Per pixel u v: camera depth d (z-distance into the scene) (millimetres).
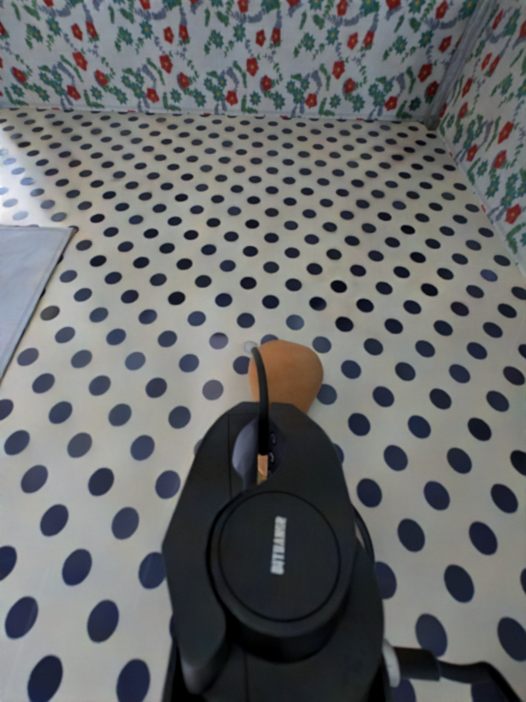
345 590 70
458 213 408
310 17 436
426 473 233
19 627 183
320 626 64
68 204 405
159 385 268
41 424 248
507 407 262
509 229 368
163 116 549
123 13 440
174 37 461
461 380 275
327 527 86
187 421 251
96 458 235
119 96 534
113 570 198
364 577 84
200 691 61
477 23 424
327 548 80
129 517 214
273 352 216
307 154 485
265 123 540
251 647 67
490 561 204
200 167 459
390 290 332
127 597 191
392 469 234
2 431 245
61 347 287
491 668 90
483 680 89
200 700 64
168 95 530
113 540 207
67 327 300
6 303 310
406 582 197
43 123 527
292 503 94
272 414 154
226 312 313
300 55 475
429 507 220
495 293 332
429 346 294
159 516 215
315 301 322
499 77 394
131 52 479
